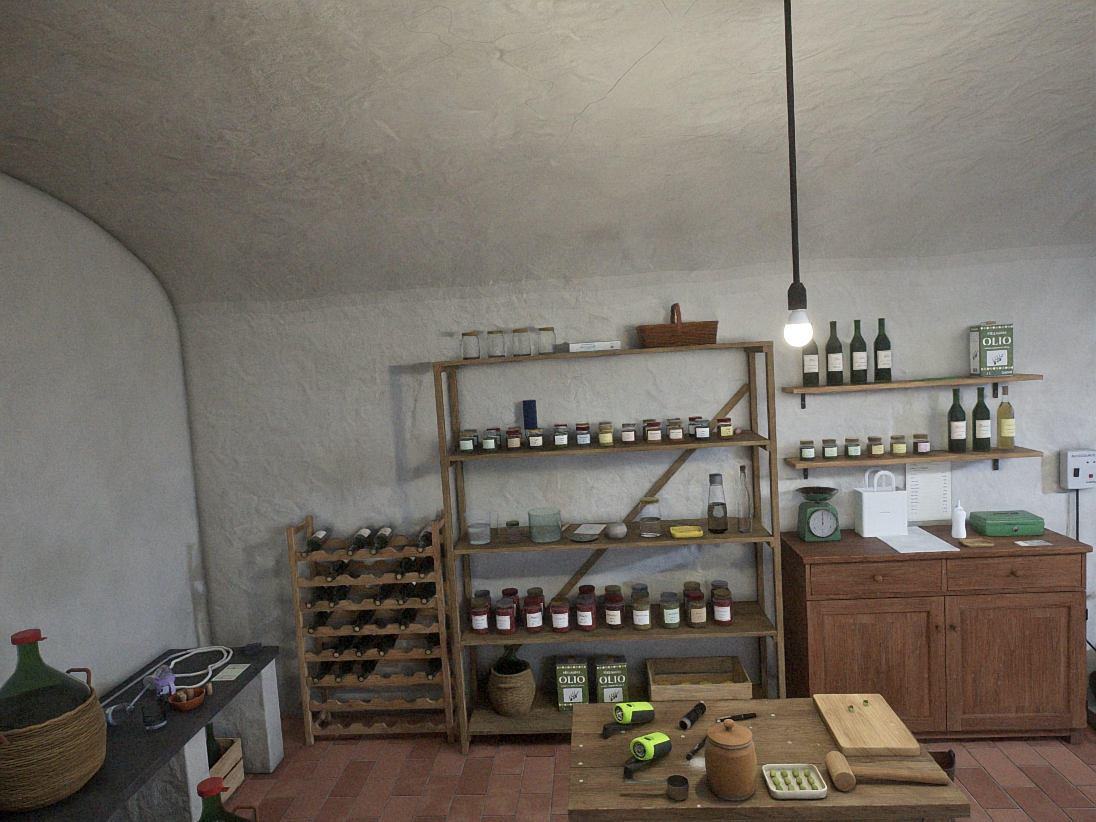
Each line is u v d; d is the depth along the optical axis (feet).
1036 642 10.162
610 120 8.102
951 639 10.241
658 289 11.477
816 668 10.419
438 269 11.377
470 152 8.656
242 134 7.984
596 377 11.697
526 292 11.613
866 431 11.458
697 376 11.580
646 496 11.779
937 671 10.295
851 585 10.277
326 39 6.073
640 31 6.262
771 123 8.424
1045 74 7.544
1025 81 7.674
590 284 11.492
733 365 11.519
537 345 11.728
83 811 7.189
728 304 11.443
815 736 6.229
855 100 8.004
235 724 10.842
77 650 9.406
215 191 9.449
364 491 12.148
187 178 9.075
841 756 5.643
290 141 8.207
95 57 6.208
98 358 10.117
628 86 7.415
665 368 11.604
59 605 9.138
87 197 9.466
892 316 11.282
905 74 7.466
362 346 11.933
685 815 5.392
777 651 10.588
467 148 8.555
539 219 10.413
